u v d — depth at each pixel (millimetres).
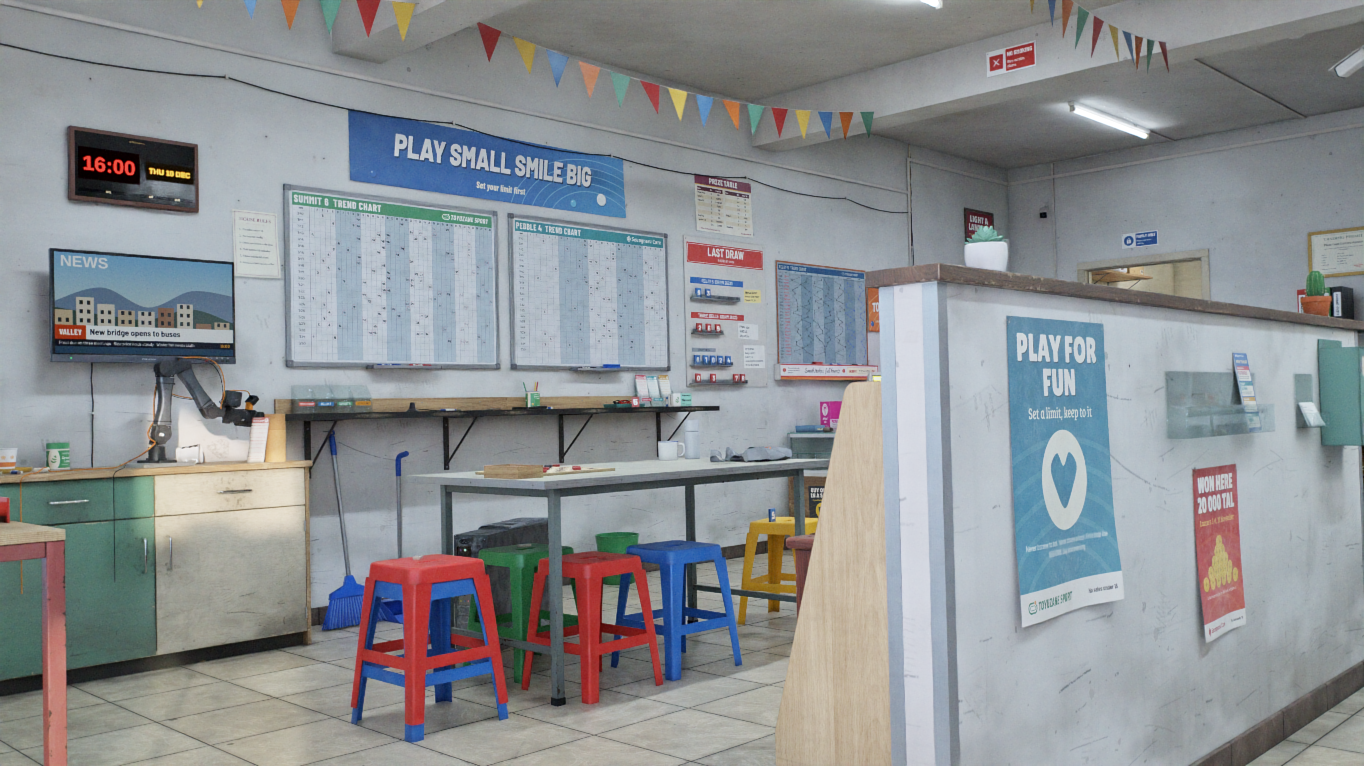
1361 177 8250
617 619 4350
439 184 5946
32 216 4585
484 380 6115
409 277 5789
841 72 7097
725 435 7447
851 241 8492
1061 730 2317
